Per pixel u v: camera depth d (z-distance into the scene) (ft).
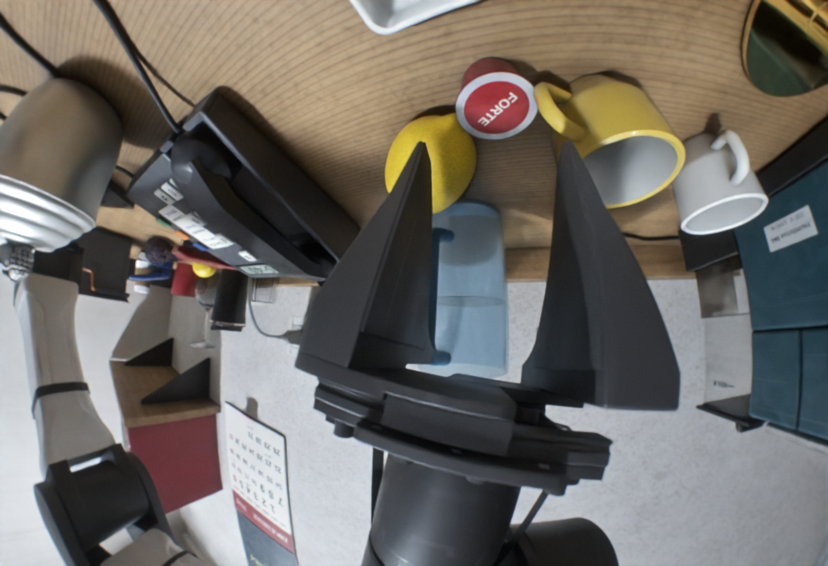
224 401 1.820
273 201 0.568
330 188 0.660
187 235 0.658
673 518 0.455
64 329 0.285
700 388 0.603
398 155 0.365
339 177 0.605
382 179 0.614
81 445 0.195
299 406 1.447
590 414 0.834
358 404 0.183
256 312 1.808
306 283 1.496
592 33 0.167
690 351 0.671
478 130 0.327
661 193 0.446
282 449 1.413
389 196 0.222
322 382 0.202
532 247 1.017
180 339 2.509
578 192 0.164
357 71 0.293
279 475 1.382
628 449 0.706
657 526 0.484
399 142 0.359
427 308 0.354
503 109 0.277
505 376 1.035
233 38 0.194
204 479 1.477
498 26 0.201
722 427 0.479
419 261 0.283
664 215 0.541
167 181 0.394
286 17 0.186
